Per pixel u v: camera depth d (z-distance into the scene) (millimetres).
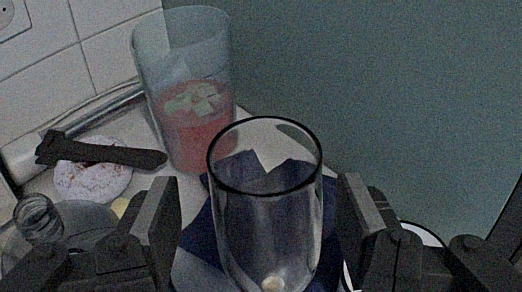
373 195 126
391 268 84
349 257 116
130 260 88
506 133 263
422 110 323
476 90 270
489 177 294
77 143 451
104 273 83
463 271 83
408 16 289
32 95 532
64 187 418
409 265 85
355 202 115
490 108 267
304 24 388
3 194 388
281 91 475
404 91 330
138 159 429
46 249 87
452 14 257
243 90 544
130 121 558
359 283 108
